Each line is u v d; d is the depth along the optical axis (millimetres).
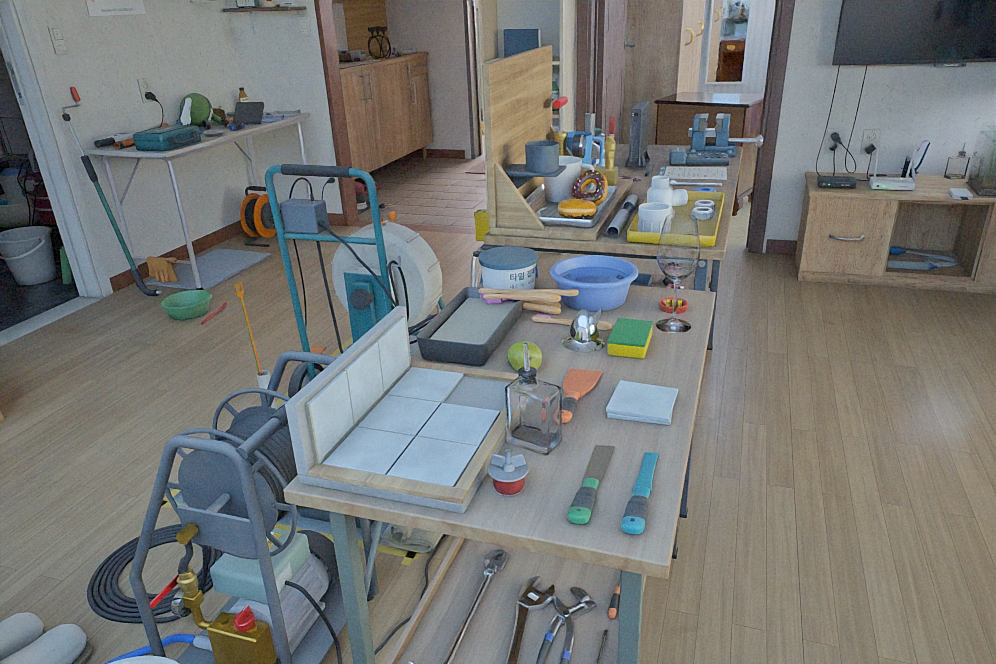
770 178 3813
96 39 3577
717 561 1885
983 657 1606
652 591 1800
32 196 4686
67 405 2754
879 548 1911
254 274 3988
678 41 4836
